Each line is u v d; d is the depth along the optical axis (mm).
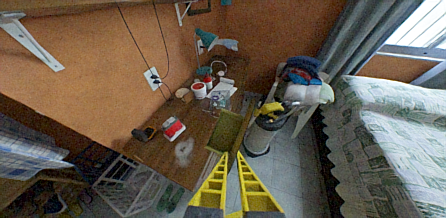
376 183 557
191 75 953
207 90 761
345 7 786
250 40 1373
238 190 1031
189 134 529
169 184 1089
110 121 432
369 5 742
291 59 1062
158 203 959
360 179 643
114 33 366
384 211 487
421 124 666
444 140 574
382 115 747
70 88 297
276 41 1264
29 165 284
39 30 220
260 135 984
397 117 722
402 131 641
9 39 189
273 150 1295
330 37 995
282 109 830
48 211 688
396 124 681
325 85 1018
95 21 308
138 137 464
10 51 194
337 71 1084
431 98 678
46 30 229
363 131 723
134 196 1001
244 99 1957
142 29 456
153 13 479
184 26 697
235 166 1199
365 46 866
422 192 412
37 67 231
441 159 500
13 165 262
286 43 1236
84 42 300
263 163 1199
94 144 1113
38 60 230
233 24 1306
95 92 361
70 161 938
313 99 965
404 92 724
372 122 705
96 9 279
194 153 462
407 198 430
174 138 512
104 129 416
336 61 1051
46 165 305
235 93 725
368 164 627
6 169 295
